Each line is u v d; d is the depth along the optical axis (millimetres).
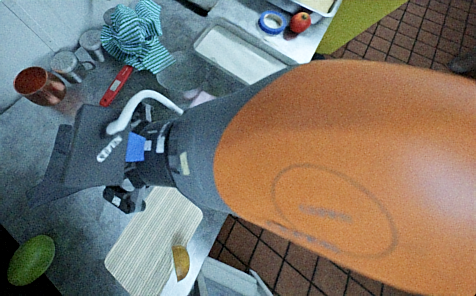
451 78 102
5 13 467
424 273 93
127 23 577
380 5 1113
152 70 647
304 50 714
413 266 94
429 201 85
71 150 164
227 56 653
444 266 88
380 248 97
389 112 94
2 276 493
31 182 515
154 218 490
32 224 481
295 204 115
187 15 761
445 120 85
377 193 93
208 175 155
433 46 1860
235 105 160
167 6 776
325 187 104
